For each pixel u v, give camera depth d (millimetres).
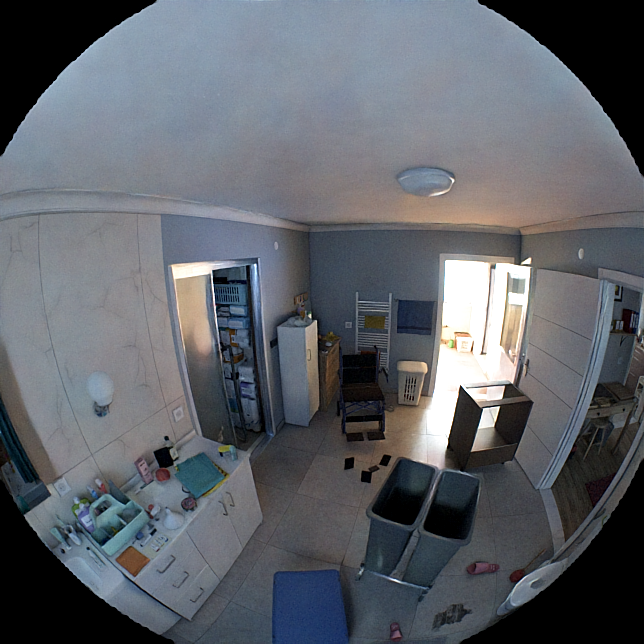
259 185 1370
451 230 3160
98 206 992
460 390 2423
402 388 3540
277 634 701
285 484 2288
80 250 948
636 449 510
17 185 452
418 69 376
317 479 2352
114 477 1081
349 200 1900
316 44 322
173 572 843
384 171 1155
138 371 1333
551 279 1867
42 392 759
